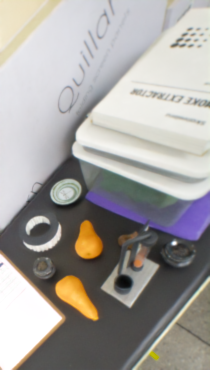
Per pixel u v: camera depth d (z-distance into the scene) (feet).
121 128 1.379
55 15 1.651
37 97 1.953
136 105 1.317
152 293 1.654
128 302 1.650
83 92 2.303
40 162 2.465
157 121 1.214
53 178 2.489
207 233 1.666
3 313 2.064
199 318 3.621
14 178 2.329
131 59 2.523
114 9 1.979
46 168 2.595
